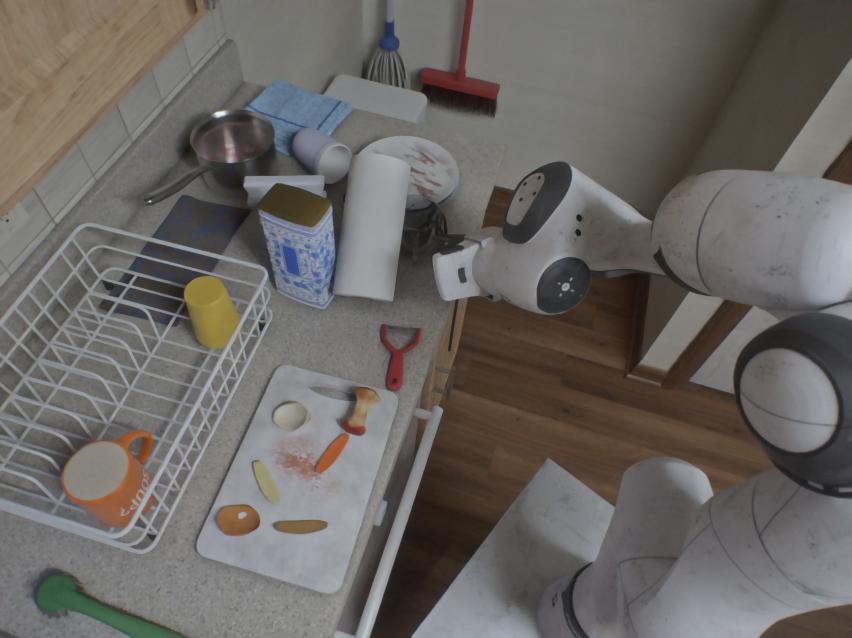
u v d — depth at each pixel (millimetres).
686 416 1973
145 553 791
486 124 2215
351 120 1313
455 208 1177
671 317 1771
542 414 1952
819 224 418
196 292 880
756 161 1435
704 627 544
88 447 744
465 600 935
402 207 975
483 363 2050
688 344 1839
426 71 2048
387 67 2038
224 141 1216
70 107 518
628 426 1942
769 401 390
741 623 529
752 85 1640
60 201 970
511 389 1998
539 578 959
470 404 1959
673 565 567
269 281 1054
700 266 500
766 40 1631
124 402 911
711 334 1750
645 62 1861
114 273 1048
